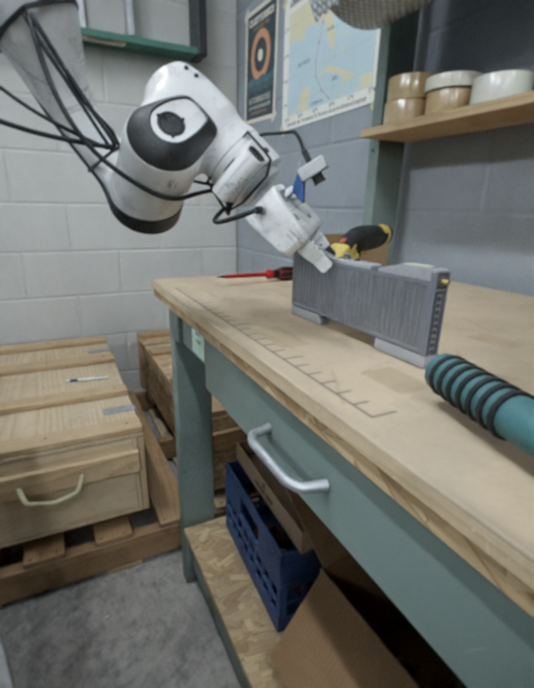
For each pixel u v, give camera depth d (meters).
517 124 0.827
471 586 0.261
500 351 0.512
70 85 0.472
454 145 0.998
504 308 0.735
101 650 1.015
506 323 0.639
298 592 0.938
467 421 0.342
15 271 1.828
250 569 0.976
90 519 1.190
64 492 1.133
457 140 0.989
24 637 1.042
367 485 0.344
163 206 0.542
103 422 1.224
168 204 0.542
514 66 0.853
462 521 0.246
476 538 0.238
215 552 1.053
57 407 1.309
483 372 0.319
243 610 0.903
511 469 0.280
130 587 1.184
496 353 0.505
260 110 1.817
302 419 0.412
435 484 0.264
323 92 1.413
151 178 0.491
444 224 1.050
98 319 2.038
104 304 2.029
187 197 0.539
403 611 0.323
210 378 0.689
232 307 0.710
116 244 1.972
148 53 1.778
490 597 0.249
